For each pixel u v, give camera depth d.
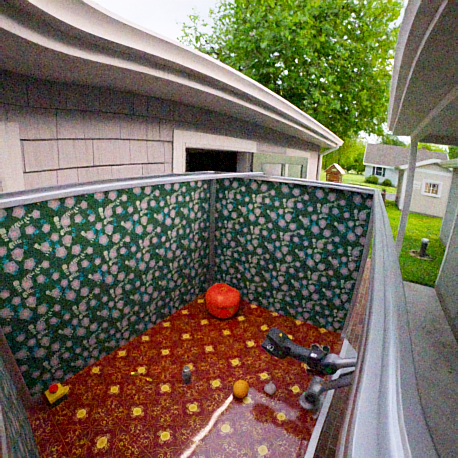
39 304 0.836
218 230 1.818
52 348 0.896
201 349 1.308
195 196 1.617
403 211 3.568
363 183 29.748
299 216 1.446
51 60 0.697
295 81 9.911
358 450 0.065
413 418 0.074
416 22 0.850
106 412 0.840
